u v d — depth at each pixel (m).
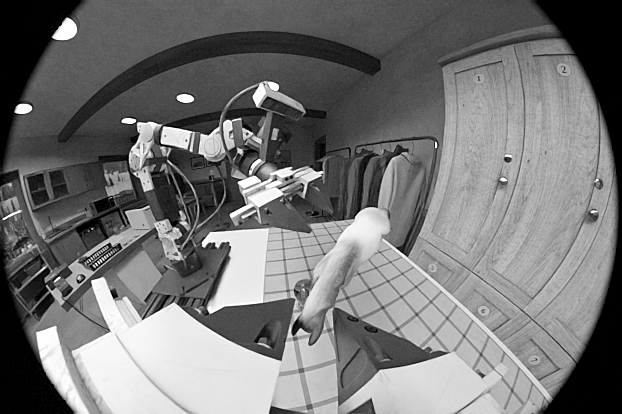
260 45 0.589
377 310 0.251
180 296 0.200
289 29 0.503
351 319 0.058
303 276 0.383
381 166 0.720
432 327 0.162
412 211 0.796
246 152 0.219
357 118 1.539
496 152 0.140
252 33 0.472
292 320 0.241
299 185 0.213
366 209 0.156
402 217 0.814
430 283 0.289
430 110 0.572
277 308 0.056
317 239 0.596
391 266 0.400
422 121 0.674
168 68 0.423
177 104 1.215
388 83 0.841
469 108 0.177
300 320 0.059
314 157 4.017
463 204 0.291
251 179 0.167
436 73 0.381
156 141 0.132
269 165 0.197
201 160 3.328
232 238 0.569
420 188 0.728
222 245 0.452
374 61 0.784
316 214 3.117
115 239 0.469
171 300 0.183
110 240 0.425
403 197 0.768
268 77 1.254
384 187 0.699
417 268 0.367
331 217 2.983
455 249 0.315
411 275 0.342
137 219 0.684
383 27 0.360
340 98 1.859
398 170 0.656
